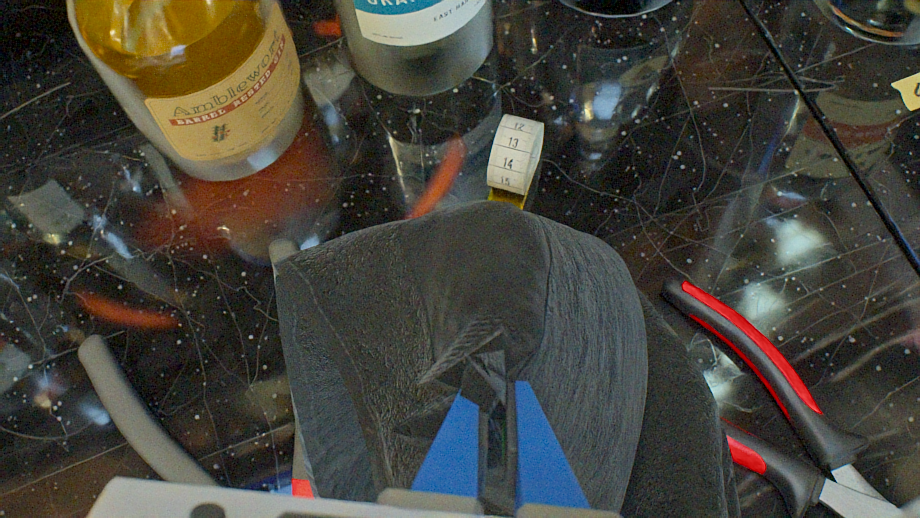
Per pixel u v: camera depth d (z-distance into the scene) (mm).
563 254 316
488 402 245
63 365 563
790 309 510
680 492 446
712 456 451
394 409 300
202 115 515
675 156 551
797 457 482
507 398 253
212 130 528
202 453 531
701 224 534
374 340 308
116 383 536
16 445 549
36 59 648
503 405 249
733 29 575
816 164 537
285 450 524
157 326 563
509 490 233
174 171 599
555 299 294
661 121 561
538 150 557
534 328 273
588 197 550
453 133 579
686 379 473
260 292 560
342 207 572
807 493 462
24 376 564
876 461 476
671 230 536
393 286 304
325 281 312
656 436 467
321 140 591
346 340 311
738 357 505
